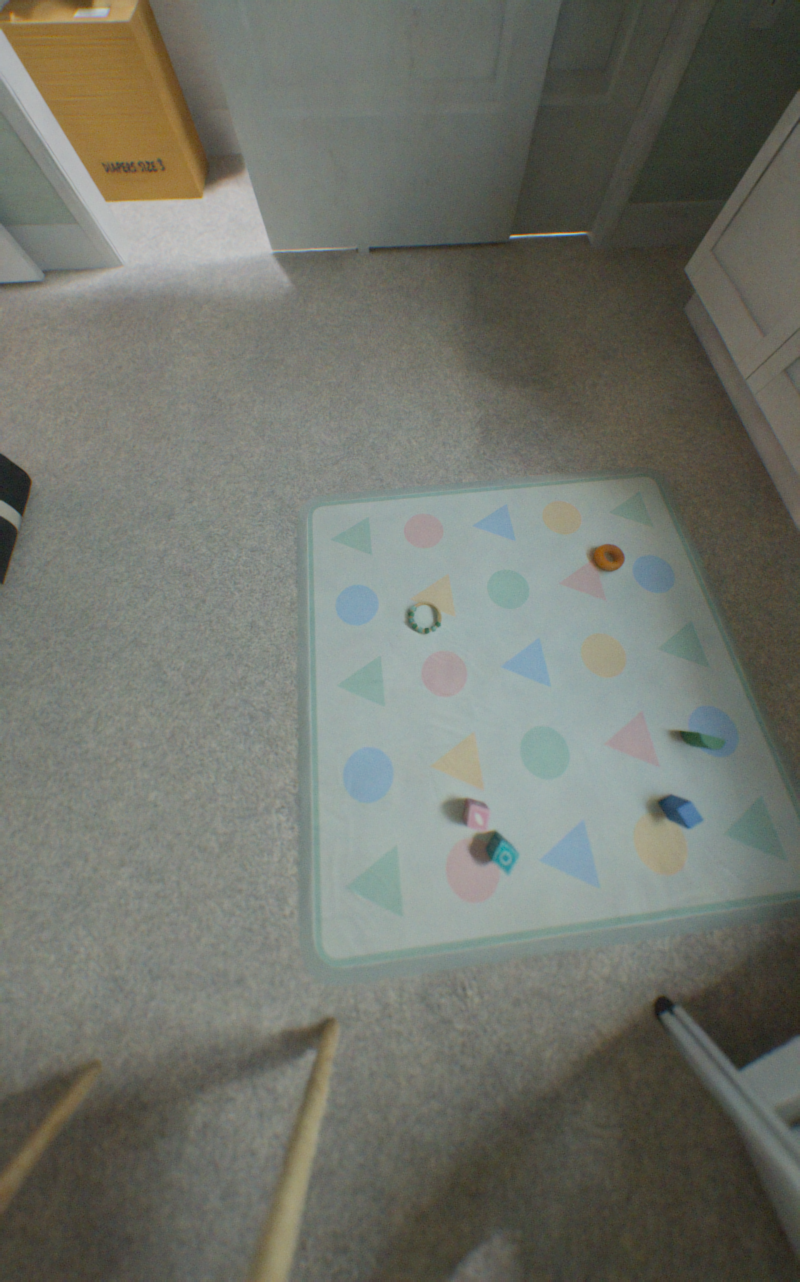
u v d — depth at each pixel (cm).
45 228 90.1
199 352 87.1
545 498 72.1
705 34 70.6
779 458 73.3
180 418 79.9
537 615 63.6
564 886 49.9
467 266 99.6
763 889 49.9
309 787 53.9
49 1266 38.6
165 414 80.2
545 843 51.6
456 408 81.4
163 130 97.2
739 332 72.7
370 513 70.7
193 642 62.3
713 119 81.5
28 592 65.3
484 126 80.4
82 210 87.1
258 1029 45.2
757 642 63.0
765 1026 45.6
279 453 76.7
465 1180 40.9
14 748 56.3
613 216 96.1
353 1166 41.2
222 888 50.2
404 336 89.6
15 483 66.1
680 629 62.8
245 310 92.6
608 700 58.6
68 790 54.3
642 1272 38.7
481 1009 46.0
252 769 55.5
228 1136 42.0
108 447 76.9
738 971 47.5
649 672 60.2
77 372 84.5
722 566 68.0
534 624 63.0
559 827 52.3
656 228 99.5
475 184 89.4
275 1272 25.8
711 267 77.7
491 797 53.6
